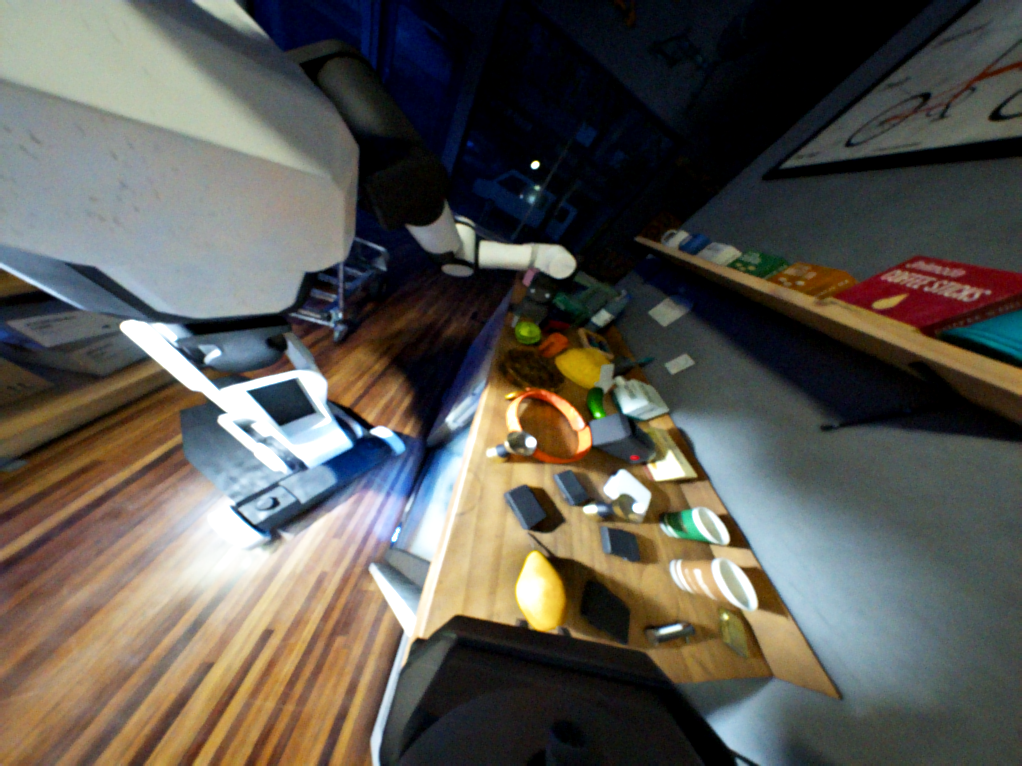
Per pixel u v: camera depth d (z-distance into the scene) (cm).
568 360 75.8
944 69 58.1
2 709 47.3
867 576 34.8
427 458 119.3
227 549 73.5
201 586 66.9
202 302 23.7
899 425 38.9
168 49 12.1
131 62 11.5
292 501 73.3
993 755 24.5
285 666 64.1
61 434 74.5
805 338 55.2
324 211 21.1
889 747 28.4
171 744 51.6
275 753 55.7
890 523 35.3
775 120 272.9
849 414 43.9
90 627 56.4
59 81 10.4
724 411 61.8
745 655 35.6
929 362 29.0
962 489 32.3
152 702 53.7
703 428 64.0
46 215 13.3
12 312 61.4
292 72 16.7
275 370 119.3
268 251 21.7
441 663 8.9
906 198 52.5
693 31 237.5
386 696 65.3
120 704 52.2
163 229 16.4
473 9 240.5
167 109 12.6
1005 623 26.8
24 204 12.6
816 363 51.3
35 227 13.4
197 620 63.1
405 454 118.7
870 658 31.8
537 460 45.8
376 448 95.5
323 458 55.3
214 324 31.3
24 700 48.6
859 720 30.5
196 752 52.2
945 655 28.4
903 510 35.0
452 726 5.1
